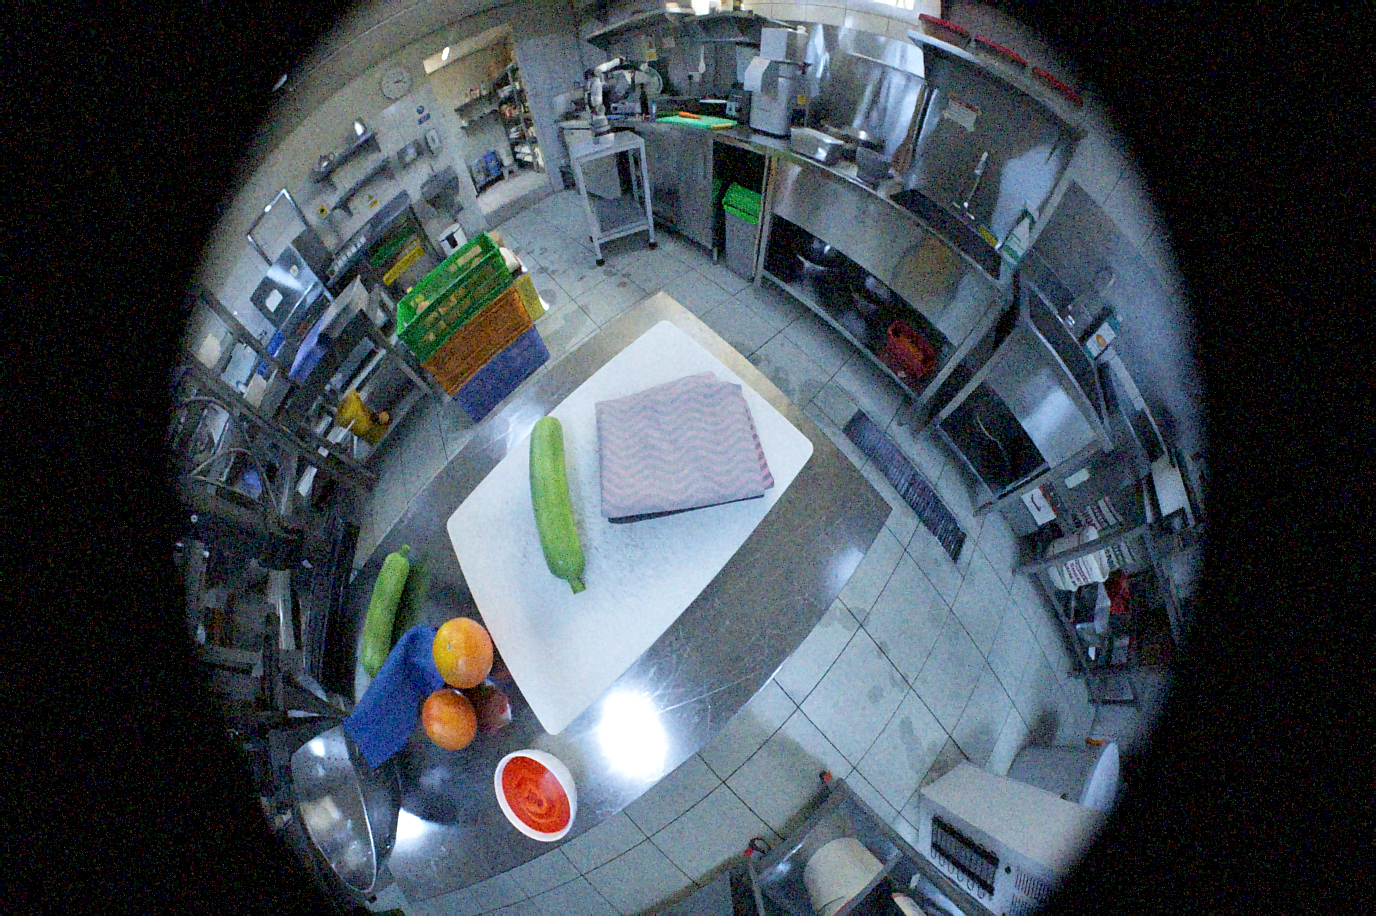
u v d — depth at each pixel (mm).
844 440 1320
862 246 969
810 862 482
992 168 556
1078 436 476
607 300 1768
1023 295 599
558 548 278
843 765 778
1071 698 553
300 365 638
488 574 302
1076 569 589
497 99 2685
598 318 1701
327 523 302
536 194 2917
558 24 1239
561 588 297
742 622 293
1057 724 529
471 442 393
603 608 289
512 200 2975
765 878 480
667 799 773
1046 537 835
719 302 1712
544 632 278
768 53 728
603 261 1914
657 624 282
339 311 720
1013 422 1102
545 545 280
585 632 279
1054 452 597
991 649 848
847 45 631
